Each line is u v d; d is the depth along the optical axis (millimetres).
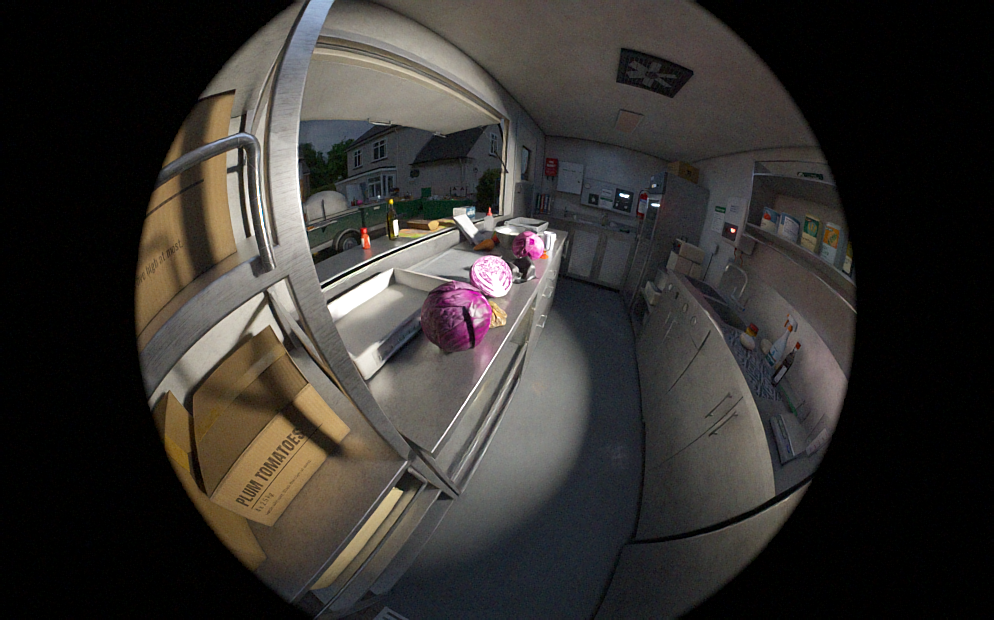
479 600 240
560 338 1917
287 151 59
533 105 1395
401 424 319
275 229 75
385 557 229
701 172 1240
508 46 521
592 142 2214
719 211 1032
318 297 121
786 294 318
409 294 697
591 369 1584
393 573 274
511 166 1688
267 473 104
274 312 381
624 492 715
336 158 11322
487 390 938
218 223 60
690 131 786
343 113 636
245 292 62
